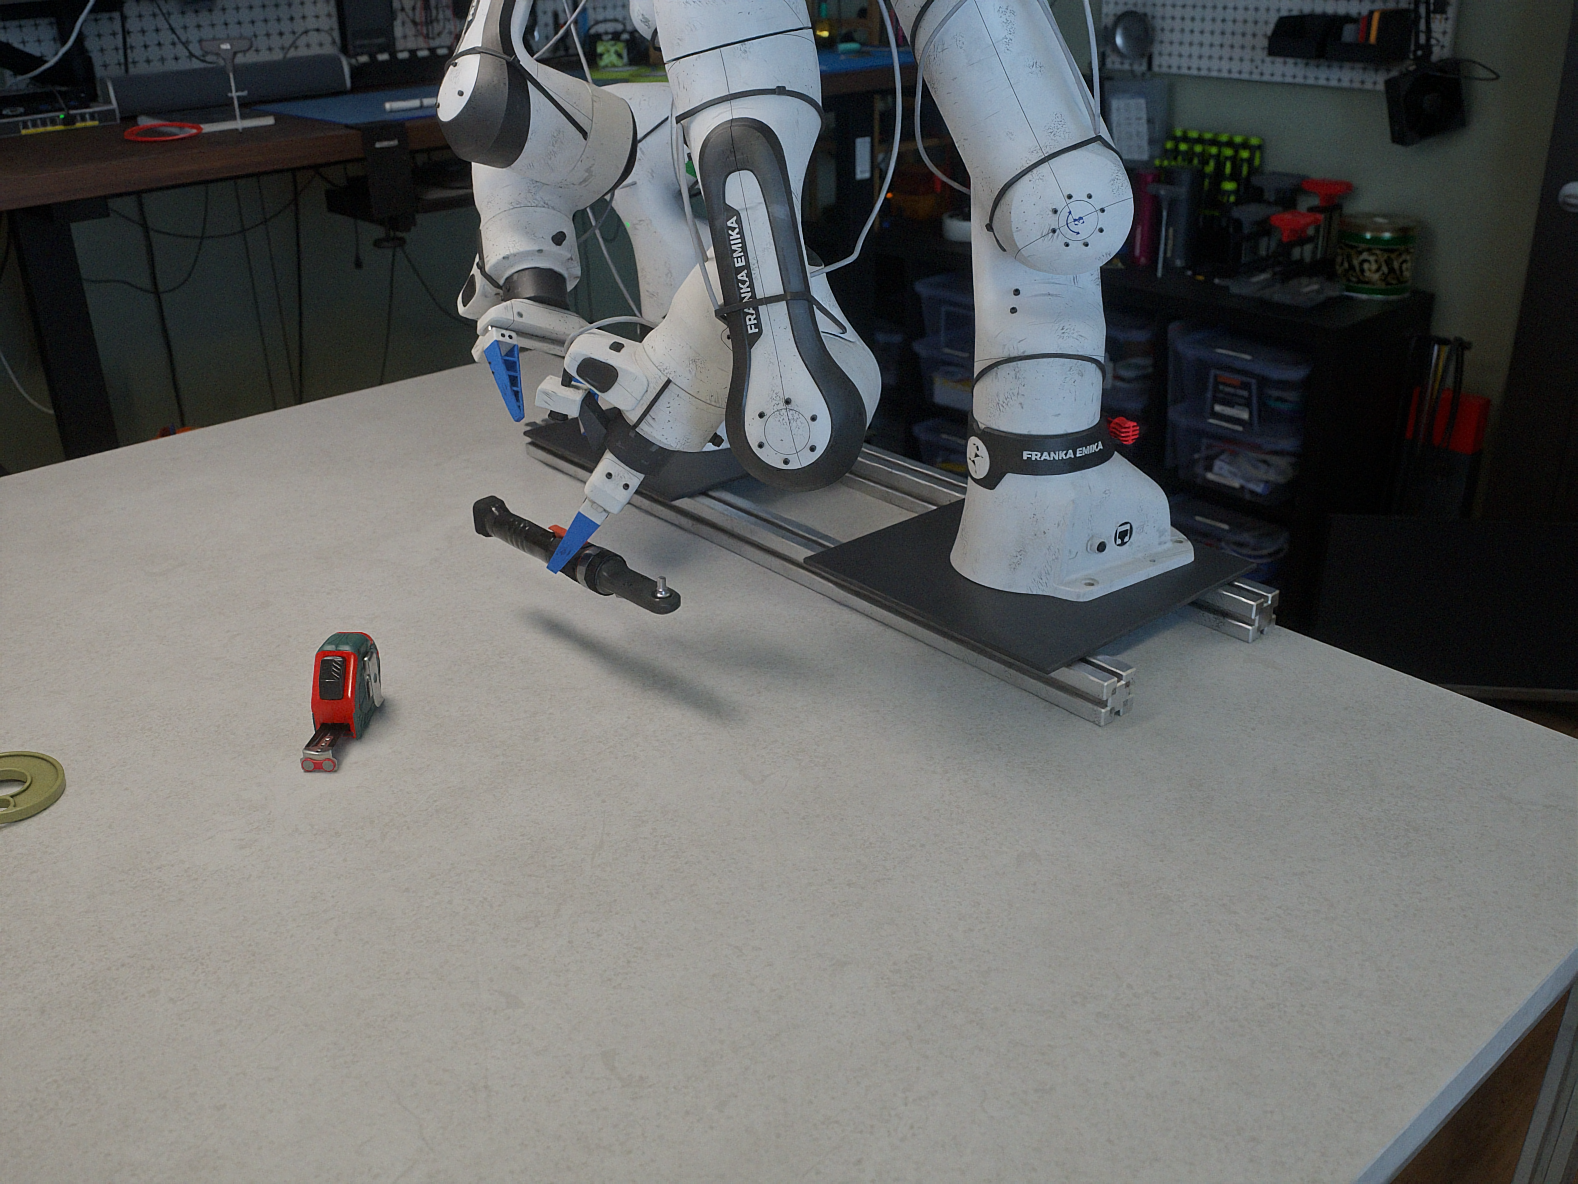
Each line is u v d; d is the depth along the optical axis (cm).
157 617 133.8
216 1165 73.5
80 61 230.4
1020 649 114.0
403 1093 78.1
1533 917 88.9
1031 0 105.1
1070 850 97.1
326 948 89.5
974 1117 75.6
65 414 213.2
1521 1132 181.7
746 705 116.2
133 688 121.2
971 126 107.7
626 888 94.6
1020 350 116.1
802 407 97.7
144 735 113.9
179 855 98.9
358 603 135.5
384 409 190.1
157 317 263.0
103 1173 73.0
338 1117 76.5
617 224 325.3
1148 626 127.1
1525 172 258.3
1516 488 267.5
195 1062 80.4
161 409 268.9
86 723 115.9
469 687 120.0
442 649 126.5
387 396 195.4
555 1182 72.3
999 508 122.4
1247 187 298.1
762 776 106.5
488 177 128.1
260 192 262.0
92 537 152.3
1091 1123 75.0
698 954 88.3
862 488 157.7
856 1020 82.6
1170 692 116.3
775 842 98.9
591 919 91.7
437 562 143.8
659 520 152.3
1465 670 265.0
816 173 349.3
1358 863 94.8
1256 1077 77.5
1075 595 121.5
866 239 314.5
